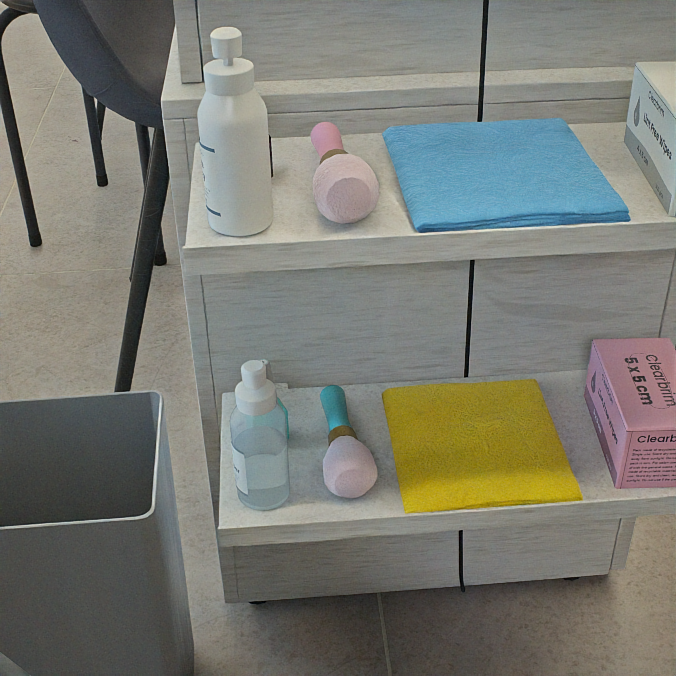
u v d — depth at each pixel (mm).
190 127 758
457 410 831
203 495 1247
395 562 1059
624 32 769
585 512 751
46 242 1792
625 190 661
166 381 1443
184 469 1288
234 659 1042
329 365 900
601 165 693
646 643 1046
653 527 1185
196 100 746
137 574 782
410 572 1070
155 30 1278
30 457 902
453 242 604
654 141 652
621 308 888
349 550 1042
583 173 656
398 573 1069
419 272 850
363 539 1034
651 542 1165
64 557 763
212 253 596
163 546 799
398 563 1060
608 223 607
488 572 1080
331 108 758
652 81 657
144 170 1610
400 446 799
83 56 1025
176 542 916
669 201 625
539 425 814
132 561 773
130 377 1280
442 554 1057
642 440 737
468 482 761
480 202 627
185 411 1386
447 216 613
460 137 707
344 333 881
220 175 593
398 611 1091
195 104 748
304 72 769
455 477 766
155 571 784
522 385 858
